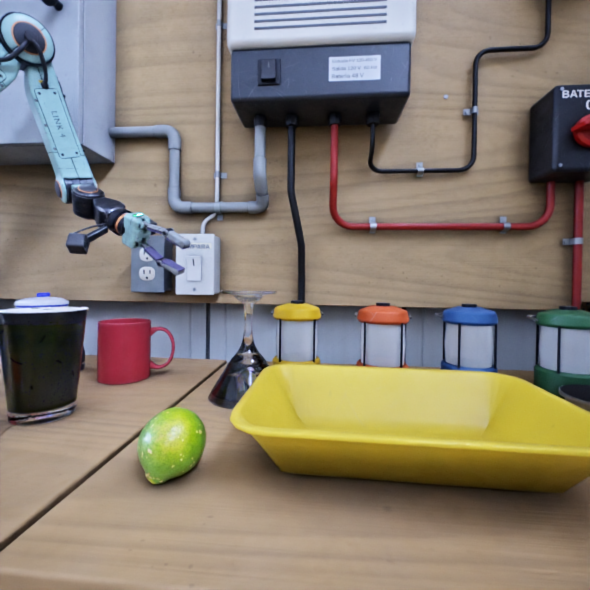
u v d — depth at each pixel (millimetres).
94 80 647
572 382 475
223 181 695
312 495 257
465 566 194
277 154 685
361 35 545
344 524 227
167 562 194
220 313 769
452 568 193
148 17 706
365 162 669
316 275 680
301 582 182
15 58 492
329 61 557
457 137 653
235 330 766
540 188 640
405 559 199
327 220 677
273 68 560
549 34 621
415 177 661
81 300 726
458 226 633
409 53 546
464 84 651
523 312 710
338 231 675
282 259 686
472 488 269
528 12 640
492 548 208
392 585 181
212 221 698
